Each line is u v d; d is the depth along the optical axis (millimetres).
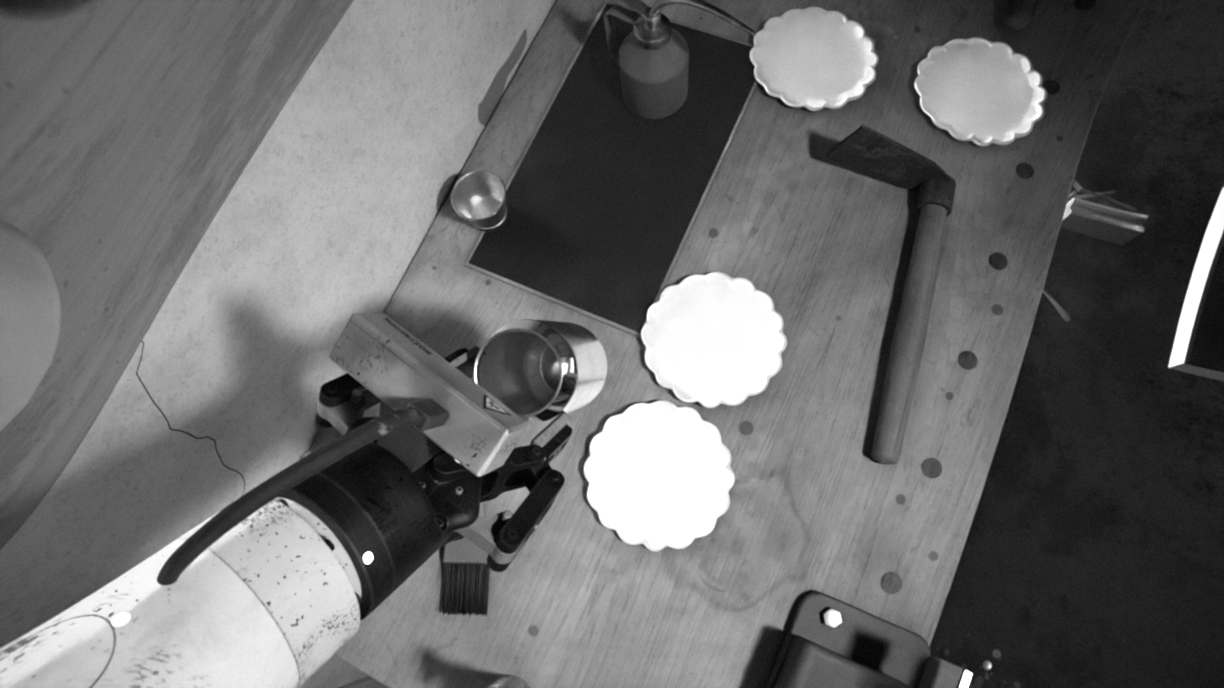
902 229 742
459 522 339
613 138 806
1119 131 1698
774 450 692
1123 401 1517
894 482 672
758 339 715
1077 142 749
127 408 492
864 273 733
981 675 1397
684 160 788
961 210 741
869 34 815
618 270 760
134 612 227
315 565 268
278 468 711
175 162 433
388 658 675
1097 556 1435
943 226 711
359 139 629
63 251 386
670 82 746
